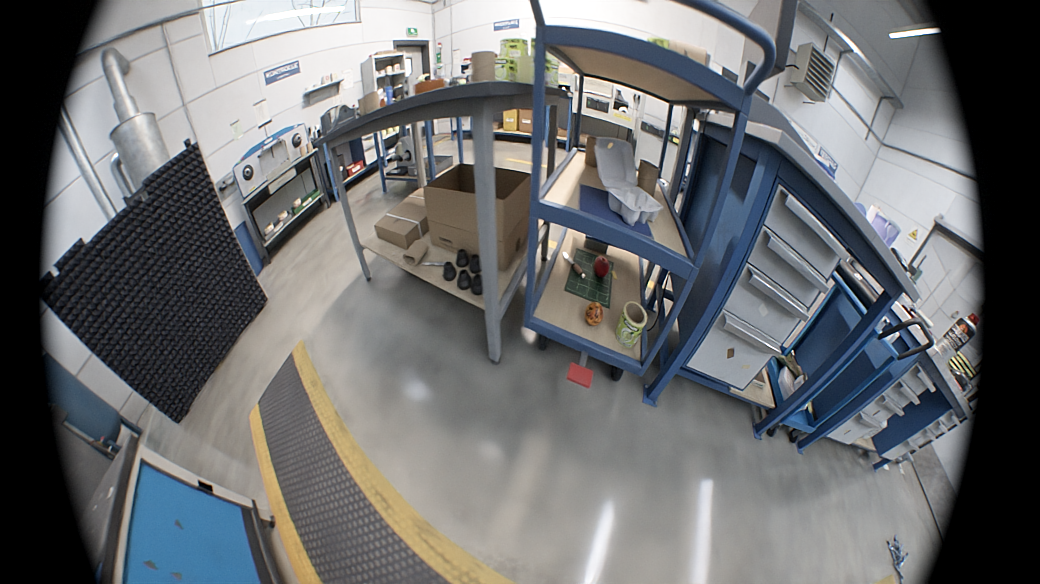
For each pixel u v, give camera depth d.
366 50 2.200
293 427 0.589
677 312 0.504
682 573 0.310
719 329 0.472
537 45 0.342
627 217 0.520
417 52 3.366
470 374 0.914
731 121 0.315
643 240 0.471
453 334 1.043
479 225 0.585
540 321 0.819
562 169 0.768
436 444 0.713
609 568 0.407
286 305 1.106
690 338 0.556
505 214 0.827
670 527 0.439
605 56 0.381
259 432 0.487
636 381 0.865
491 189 0.532
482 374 0.916
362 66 2.261
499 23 2.823
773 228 0.248
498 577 0.420
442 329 1.060
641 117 2.569
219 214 0.511
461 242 0.988
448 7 2.821
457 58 3.533
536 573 0.430
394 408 0.782
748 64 0.217
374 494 0.538
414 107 0.462
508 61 0.669
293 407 0.651
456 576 0.410
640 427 0.727
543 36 0.325
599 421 0.770
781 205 0.211
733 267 0.373
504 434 0.756
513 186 1.055
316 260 1.483
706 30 1.297
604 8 1.995
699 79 0.216
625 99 2.770
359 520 0.457
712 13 0.108
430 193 0.916
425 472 0.638
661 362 0.763
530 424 0.781
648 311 1.132
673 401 0.772
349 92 2.302
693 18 1.319
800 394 0.297
